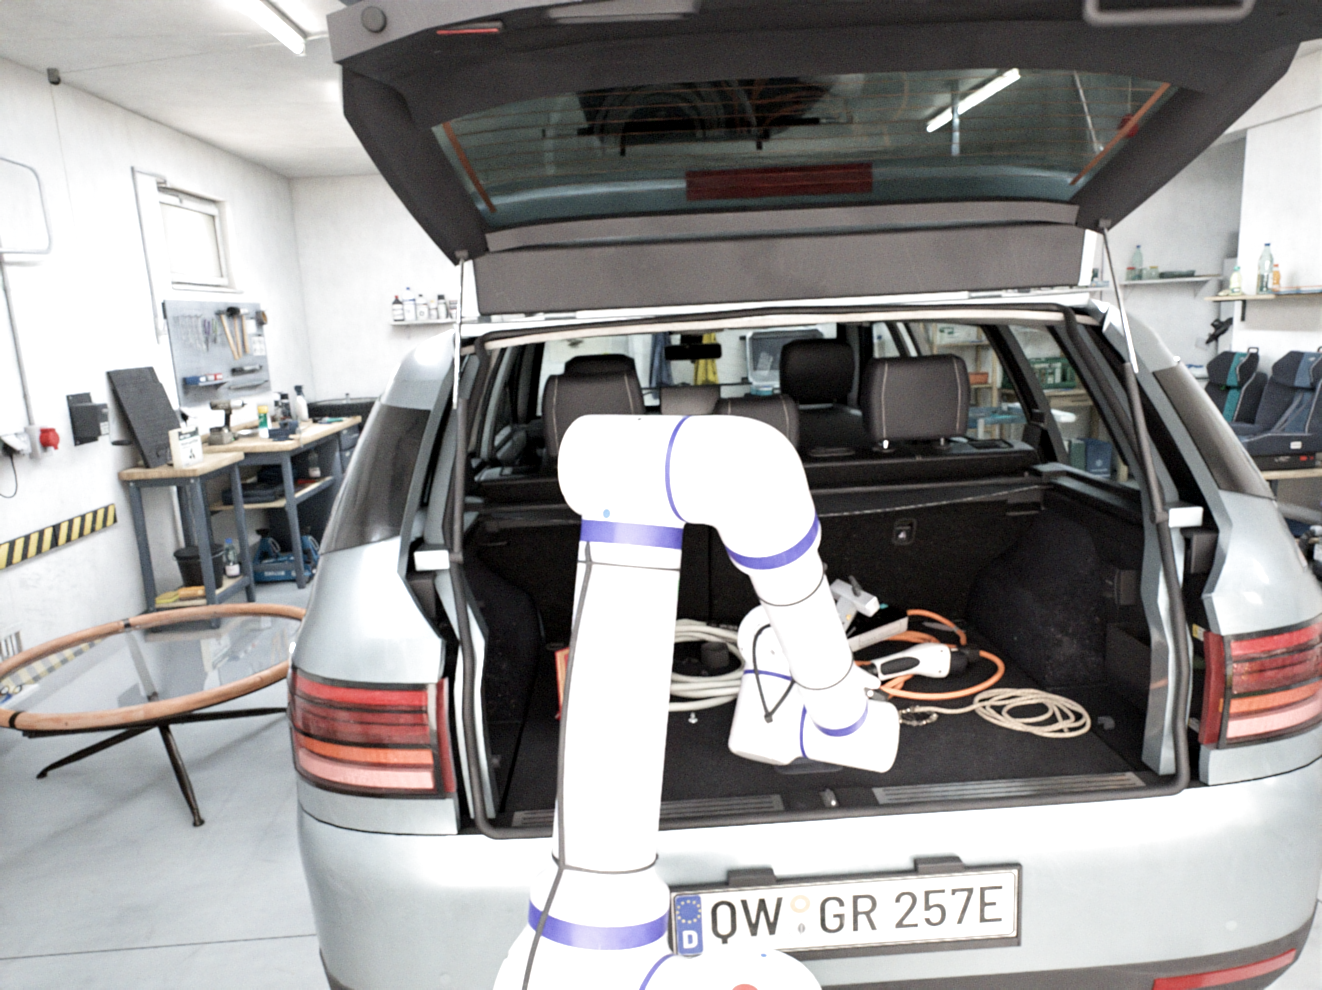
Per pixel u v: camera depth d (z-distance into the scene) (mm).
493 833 1404
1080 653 1893
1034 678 1948
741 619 2280
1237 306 5862
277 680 3044
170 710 2791
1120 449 1955
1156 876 1432
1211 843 1432
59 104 4393
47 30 3685
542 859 1394
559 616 2244
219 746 3495
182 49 3996
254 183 6685
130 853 2800
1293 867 1480
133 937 2407
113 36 3789
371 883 1416
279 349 6978
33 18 3545
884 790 1501
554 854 1037
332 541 1517
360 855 1424
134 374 4858
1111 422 1668
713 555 2176
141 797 3138
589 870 1002
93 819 3011
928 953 1440
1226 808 1438
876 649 2151
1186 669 1445
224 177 6180
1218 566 1444
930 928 1419
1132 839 1420
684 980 968
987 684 1905
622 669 1015
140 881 2653
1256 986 1532
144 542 4774
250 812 3001
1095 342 1770
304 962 2275
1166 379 1600
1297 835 1468
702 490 987
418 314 7515
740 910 1400
